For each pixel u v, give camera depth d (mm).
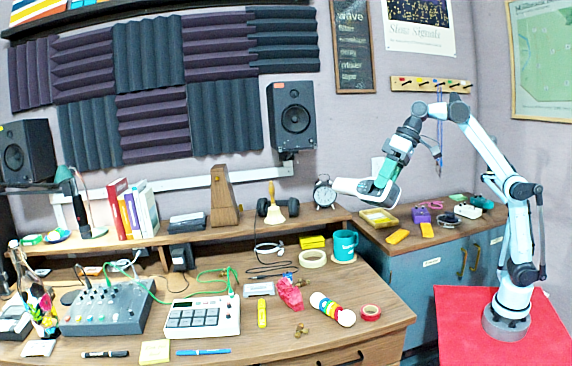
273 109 973
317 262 1001
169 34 1006
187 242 1005
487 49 1245
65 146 992
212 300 780
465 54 1324
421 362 1242
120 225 954
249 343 654
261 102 1173
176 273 1007
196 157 1167
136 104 1045
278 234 1324
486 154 627
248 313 775
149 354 591
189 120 1127
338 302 798
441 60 1301
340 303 792
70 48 924
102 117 1019
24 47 857
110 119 1014
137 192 947
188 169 1171
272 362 651
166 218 1196
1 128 744
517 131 1167
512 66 1101
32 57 874
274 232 1318
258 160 1227
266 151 1225
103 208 1123
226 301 774
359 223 1222
